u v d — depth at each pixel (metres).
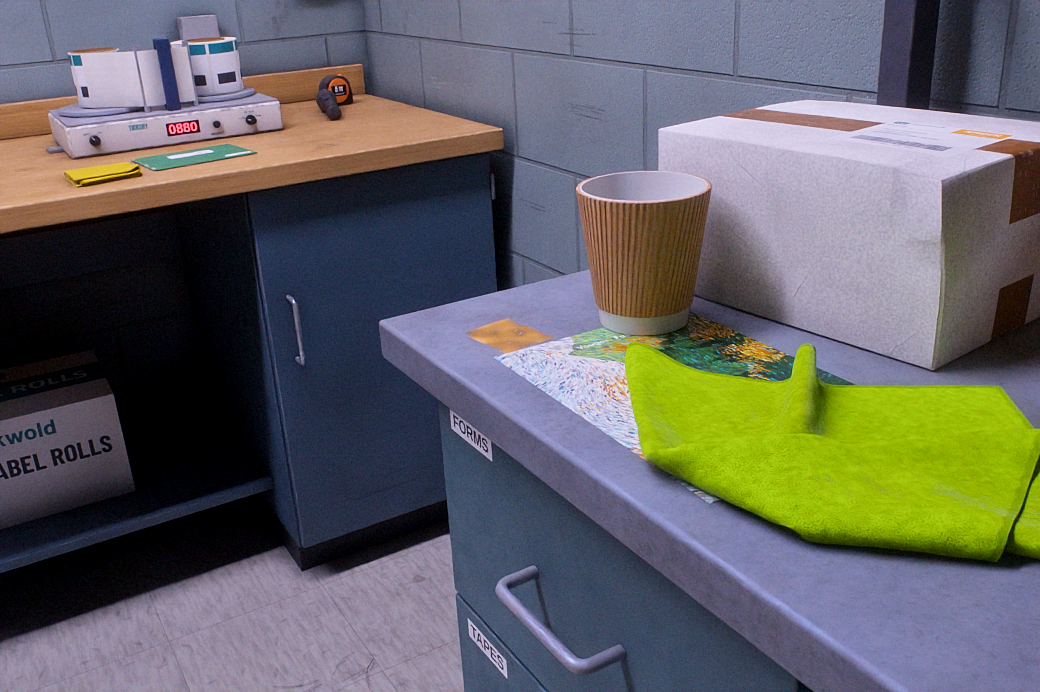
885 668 0.416
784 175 0.734
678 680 0.608
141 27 2.132
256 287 1.766
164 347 2.370
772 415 0.625
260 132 1.956
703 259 0.824
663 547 0.531
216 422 2.288
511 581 0.736
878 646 0.429
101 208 1.546
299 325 1.760
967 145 0.703
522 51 1.796
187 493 1.992
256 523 2.230
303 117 2.116
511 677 0.845
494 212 2.037
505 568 0.800
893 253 0.681
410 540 2.134
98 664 1.810
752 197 0.763
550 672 0.772
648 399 0.636
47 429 1.886
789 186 0.733
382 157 1.763
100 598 1.997
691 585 0.516
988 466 0.547
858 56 1.161
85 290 2.237
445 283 1.934
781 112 0.864
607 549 0.646
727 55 1.347
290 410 1.845
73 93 2.103
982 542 0.474
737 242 0.789
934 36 1.024
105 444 1.951
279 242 1.734
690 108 1.438
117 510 1.944
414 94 2.234
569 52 1.668
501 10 1.825
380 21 2.299
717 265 0.813
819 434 0.590
